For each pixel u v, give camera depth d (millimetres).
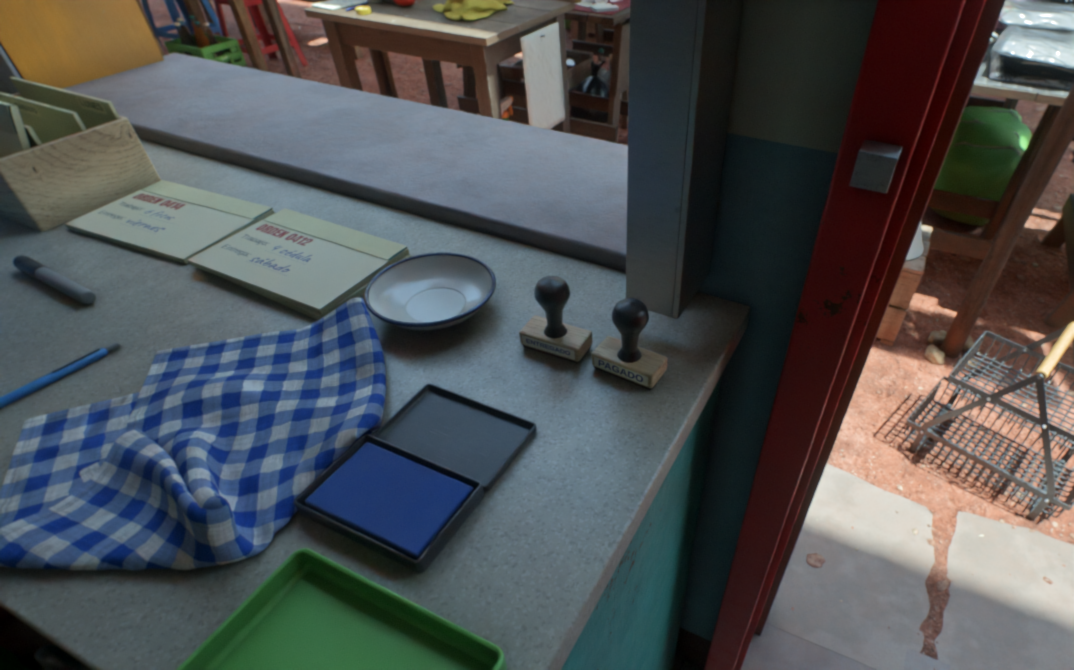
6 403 505
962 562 1442
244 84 1037
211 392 503
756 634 1308
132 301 615
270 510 429
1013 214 1648
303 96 999
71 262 665
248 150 840
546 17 2215
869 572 1419
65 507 429
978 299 1825
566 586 397
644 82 443
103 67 1049
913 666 1264
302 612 378
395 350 566
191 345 565
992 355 2005
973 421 1762
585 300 629
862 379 1910
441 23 2079
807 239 558
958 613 1349
